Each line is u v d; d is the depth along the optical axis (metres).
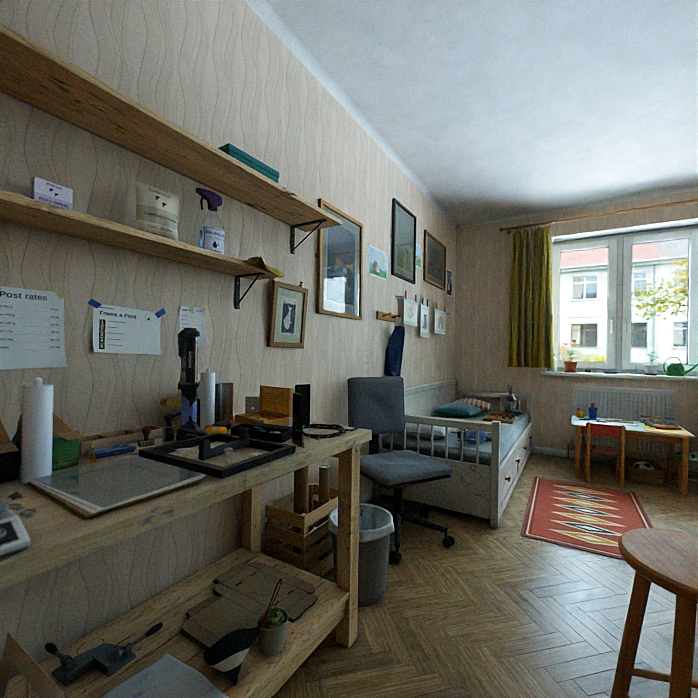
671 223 3.424
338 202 2.230
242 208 1.591
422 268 3.461
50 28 1.006
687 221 3.368
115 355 1.159
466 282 4.334
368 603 1.505
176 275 1.333
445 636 1.352
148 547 1.258
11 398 0.947
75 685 0.913
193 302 1.393
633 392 3.428
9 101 0.936
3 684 0.769
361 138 2.456
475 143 2.703
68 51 1.042
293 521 1.590
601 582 1.691
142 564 1.241
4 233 0.931
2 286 0.929
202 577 1.356
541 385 3.915
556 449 3.830
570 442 3.772
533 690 1.139
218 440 1.130
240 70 1.572
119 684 0.918
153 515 0.645
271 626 1.012
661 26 1.724
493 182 3.308
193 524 1.406
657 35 1.772
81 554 0.551
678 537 0.901
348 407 2.257
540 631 1.384
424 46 1.858
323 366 2.119
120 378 1.173
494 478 2.209
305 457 1.009
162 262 1.287
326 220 1.768
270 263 1.741
